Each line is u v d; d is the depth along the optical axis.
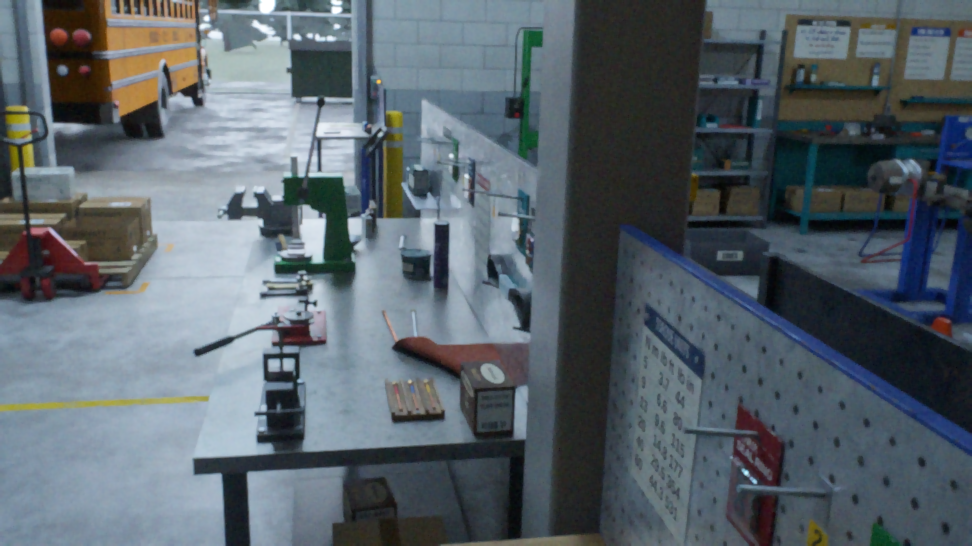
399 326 2.623
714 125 8.277
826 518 0.852
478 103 8.222
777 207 8.891
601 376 1.563
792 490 0.846
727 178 8.863
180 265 6.680
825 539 0.855
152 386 4.433
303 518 2.862
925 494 0.712
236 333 2.523
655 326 1.276
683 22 1.427
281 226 3.770
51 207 6.535
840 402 0.826
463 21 8.010
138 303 5.743
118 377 4.533
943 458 0.691
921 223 6.073
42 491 3.413
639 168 1.477
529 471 1.770
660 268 1.255
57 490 3.424
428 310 2.781
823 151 8.941
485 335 2.566
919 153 8.388
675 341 1.205
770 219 8.967
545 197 1.602
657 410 1.275
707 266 6.785
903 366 1.562
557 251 1.529
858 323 1.690
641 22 1.415
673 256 1.224
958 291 5.677
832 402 0.839
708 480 1.113
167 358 4.811
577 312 1.523
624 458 1.420
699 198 8.446
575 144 1.447
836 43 8.677
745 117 8.732
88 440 3.841
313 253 3.447
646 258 1.307
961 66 8.981
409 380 2.163
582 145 1.449
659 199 1.497
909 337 1.545
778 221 8.955
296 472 3.158
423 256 3.132
